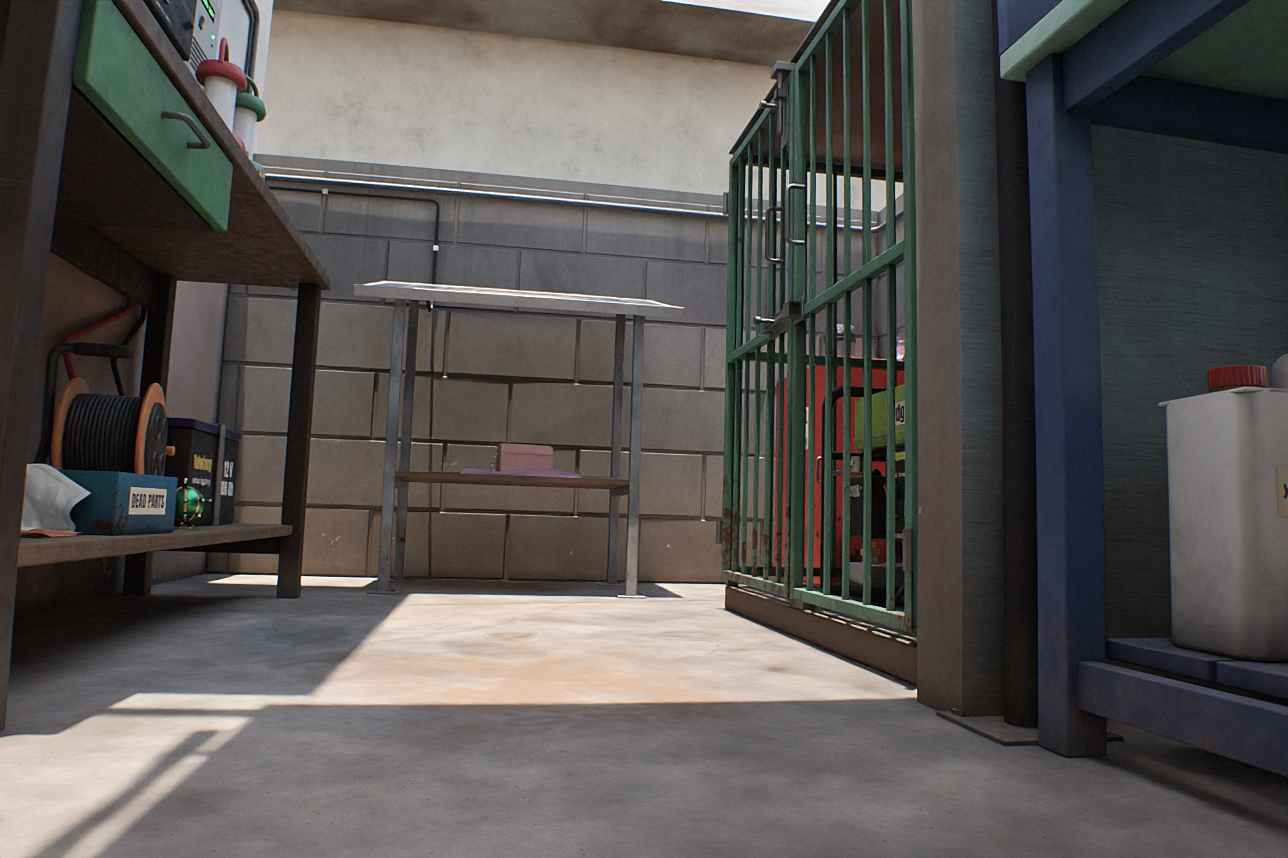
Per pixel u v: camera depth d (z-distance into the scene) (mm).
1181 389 1130
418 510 2933
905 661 1280
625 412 3089
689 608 2245
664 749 875
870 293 1451
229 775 734
